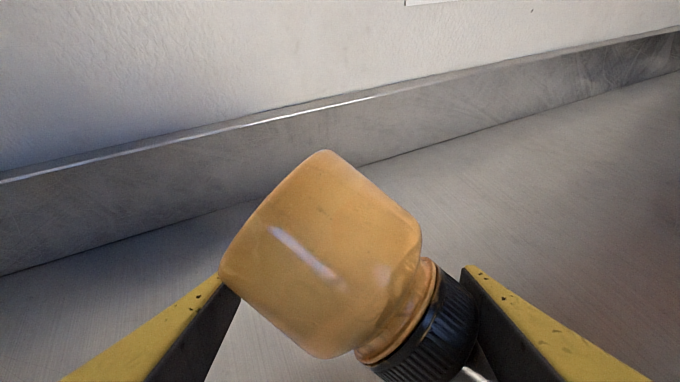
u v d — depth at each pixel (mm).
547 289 173
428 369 66
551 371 51
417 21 219
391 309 63
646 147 282
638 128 309
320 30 193
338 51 208
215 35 169
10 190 156
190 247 202
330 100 215
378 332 67
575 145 286
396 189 243
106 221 193
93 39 147
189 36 164
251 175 220
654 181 244
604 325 156
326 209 62
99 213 187
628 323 157
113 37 150
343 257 60
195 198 211
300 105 210
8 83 143
